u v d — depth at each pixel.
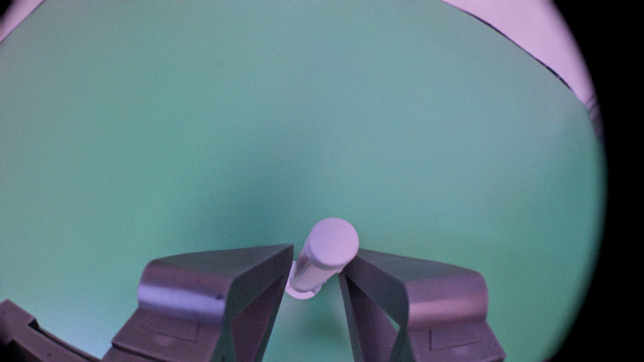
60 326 0.132
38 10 0.325
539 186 0.195
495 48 0.287
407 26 0.277
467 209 0.182
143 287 0.053
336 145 0.199
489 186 0.191
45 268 0.148
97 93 0.216
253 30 0.254
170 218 0.172
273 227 0.173
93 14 0.284
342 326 0.148
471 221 0.178
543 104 0.250
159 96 0.214
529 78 0.270
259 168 0.189
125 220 0.169
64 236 0.160
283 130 0.203
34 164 0.183
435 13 0.304
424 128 0.211
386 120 0.212
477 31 0.301
